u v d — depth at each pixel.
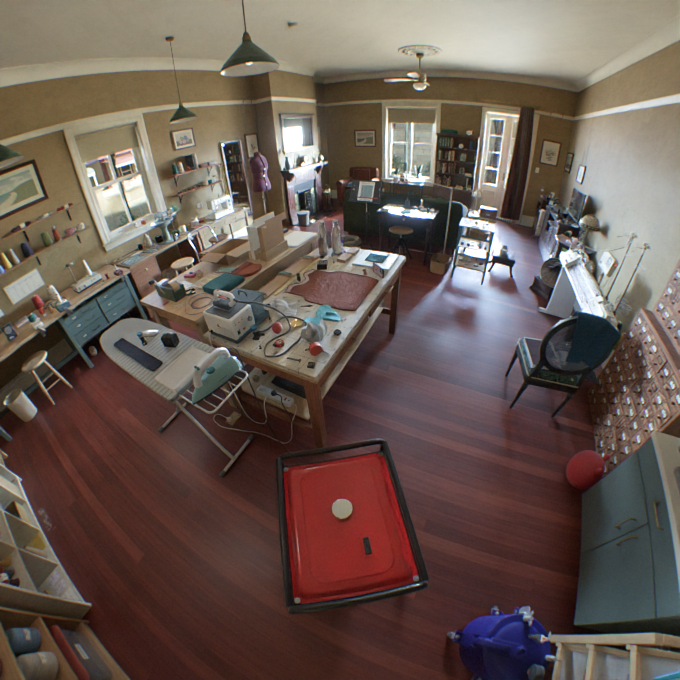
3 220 1.778
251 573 1.292
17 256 2.019
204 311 1.543
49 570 1.050
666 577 0.517
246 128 4.284
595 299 1.824
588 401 1.973
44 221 2.177
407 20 2.153
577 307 2.588
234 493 1.672
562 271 2.598
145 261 3.026
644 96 1.512
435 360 2.505
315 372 1.370
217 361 1.251
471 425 1.962
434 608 1.101
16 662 0.412
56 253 2.414
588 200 3.162
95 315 2.583
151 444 1.946
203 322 1.701
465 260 3.572
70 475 1.675
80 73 1.814
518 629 0.725
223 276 1.910
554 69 2.876
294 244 2.363
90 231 2.712
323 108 5.933
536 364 1.674
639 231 1.836
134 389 2.397
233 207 4.493
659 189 1.493
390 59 3.840
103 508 1.513
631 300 1.915
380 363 2.519
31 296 2.269
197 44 2.324
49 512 1.417
